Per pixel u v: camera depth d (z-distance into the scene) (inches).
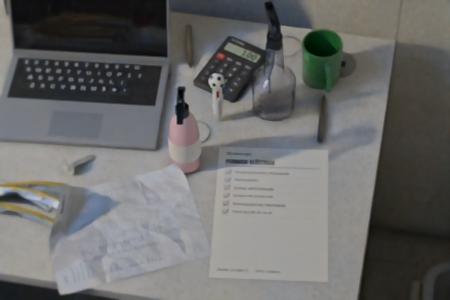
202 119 88.82
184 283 79.36
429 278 98.35
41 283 80.14
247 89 90.73
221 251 80.93
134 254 80.93
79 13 90.21
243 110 89.34
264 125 88.33
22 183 82.74
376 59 92.57
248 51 92.32
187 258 80.64
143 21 90.06
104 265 80.38
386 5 93.91
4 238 82.00
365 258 114.78
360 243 81.25
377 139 87.27
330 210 83.12
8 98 89.67
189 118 81.81
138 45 91.24
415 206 113.39
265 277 79.50
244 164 85.86
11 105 89.20
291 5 96.01
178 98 79.69
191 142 82.89
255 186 84.53
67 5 89.93
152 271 80.03
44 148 87.22
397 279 113.15
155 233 82.04
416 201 112.75
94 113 88.53
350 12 95.29
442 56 97.05
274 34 82.34
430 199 112.08
